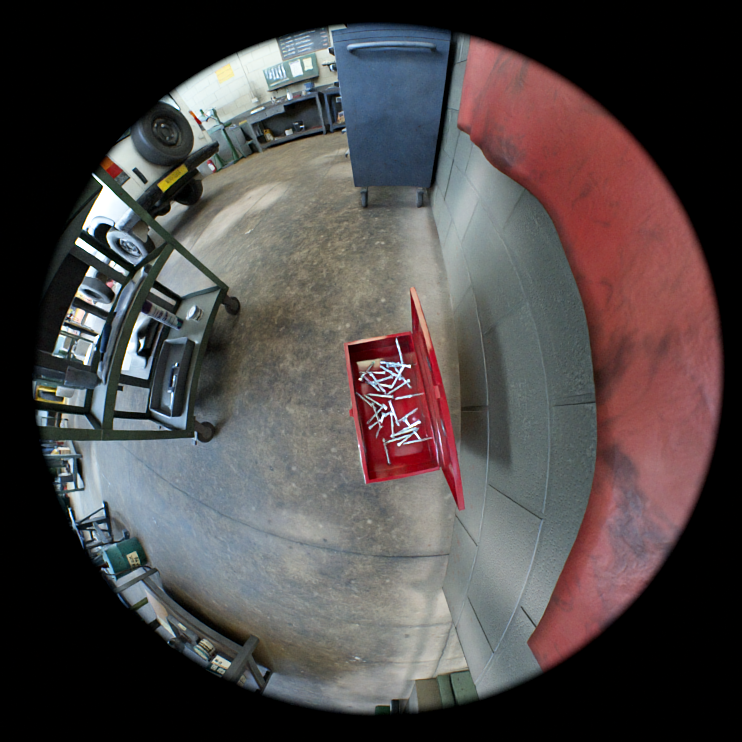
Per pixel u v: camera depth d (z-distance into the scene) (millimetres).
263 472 574
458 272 608
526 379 279
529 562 156
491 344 411
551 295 205
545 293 218
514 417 306
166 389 524
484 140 126
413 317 488
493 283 380
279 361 683
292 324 722
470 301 524
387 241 821
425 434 589
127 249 858
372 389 637
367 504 537
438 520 507
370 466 571
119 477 527
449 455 357
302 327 715
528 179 102
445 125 403
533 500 205
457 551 409
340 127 2056
